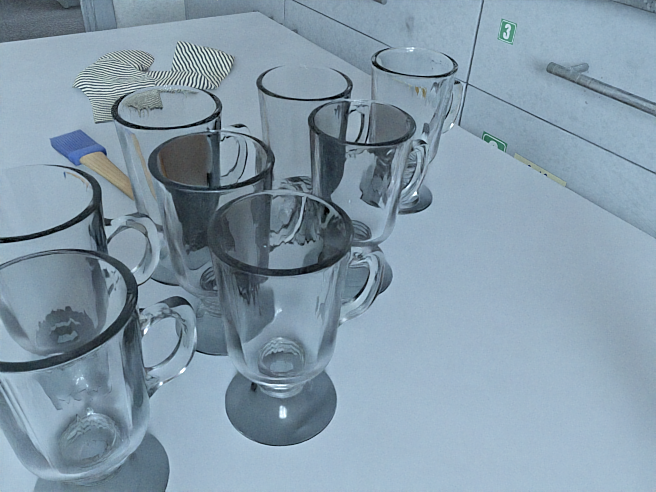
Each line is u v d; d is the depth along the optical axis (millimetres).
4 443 350
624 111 649
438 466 352
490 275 499
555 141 736
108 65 785
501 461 357
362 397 390
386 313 456
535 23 708
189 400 381
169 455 349
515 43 740
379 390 395
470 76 818
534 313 464
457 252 523
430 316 455
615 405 395
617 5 620
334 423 372
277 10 1188
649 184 651
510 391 400
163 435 359
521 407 390
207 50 828
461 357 423
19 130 666
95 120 691
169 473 339
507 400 394
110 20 1947
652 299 485
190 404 379
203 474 340
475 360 421
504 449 363
